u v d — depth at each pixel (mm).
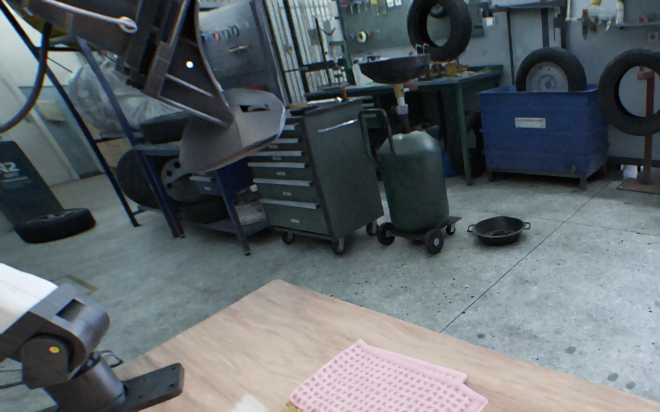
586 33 3262
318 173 2465
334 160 2538
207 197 3130
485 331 1976
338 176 2592
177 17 357
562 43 3396
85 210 4132
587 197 3327
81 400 462
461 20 3308
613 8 3113
